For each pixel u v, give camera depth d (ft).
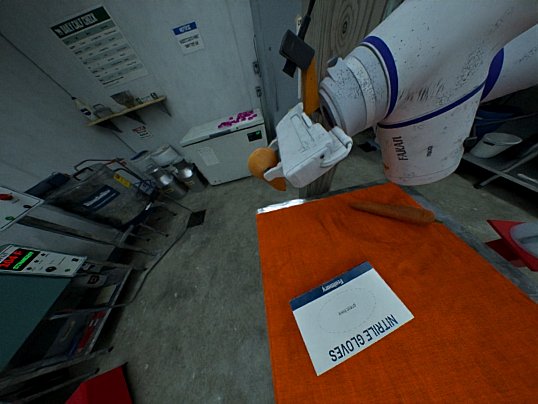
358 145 7.177
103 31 3.708
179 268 4.466
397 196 1.491
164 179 6.143
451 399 0.624
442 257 1.031
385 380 0.710
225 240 4.864
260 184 6.563
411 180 0.674
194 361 2.857
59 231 2.800
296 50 0.382
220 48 4.469
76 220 4.191
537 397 0.573
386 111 0.460
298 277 1.166
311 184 1.941
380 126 0.605
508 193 3.873
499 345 0.697
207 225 5.506
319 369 0.669
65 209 3.081
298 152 0.526
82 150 4.717
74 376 3.011
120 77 4.556
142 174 7.030
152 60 4.394
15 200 2.228
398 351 0.770
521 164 3.287
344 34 0.763
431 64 0.347
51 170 3.873
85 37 3.725
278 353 0.873
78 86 4.522
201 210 6.173
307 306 0.860
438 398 0.635
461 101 0.397
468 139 0.481
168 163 6.505
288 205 1.729
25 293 2.292
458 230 1.134
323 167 0.487
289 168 0.512
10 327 2.078
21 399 2.054
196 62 4.644
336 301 0.846
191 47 4.316
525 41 0.468
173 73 4.763
